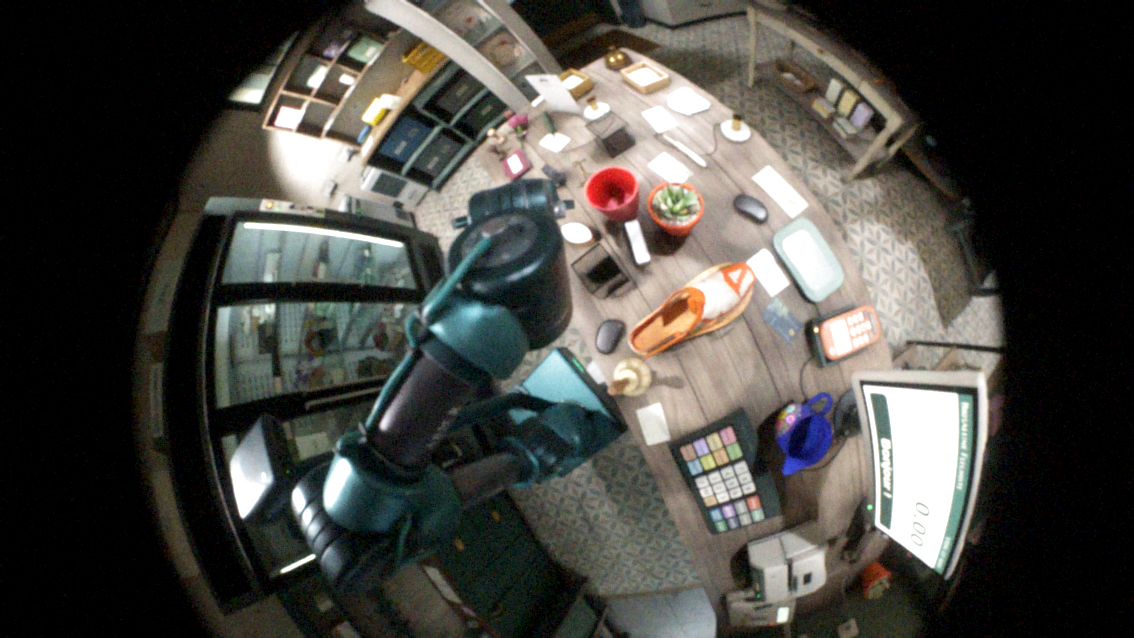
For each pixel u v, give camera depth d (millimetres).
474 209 180
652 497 1513
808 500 397
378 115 913
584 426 686
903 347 655
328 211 1044
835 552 349
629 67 355
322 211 997
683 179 426
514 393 791
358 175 1508
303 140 749
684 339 477
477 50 327
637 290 519
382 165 1336
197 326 285
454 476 295
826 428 302
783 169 316
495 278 133
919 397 105
